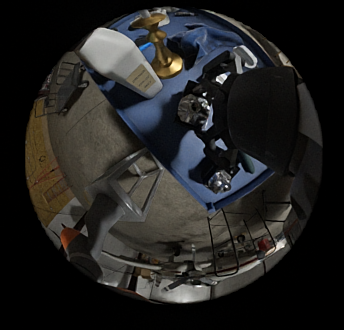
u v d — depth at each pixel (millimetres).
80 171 1626
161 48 97
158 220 1844
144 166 1301
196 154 253
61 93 637
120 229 2623
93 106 1019
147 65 95
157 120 229
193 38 90
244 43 88
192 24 79
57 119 1153
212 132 105
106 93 193
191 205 1516
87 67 146
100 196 420
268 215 1623
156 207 1640
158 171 1142
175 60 152
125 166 566
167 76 177
